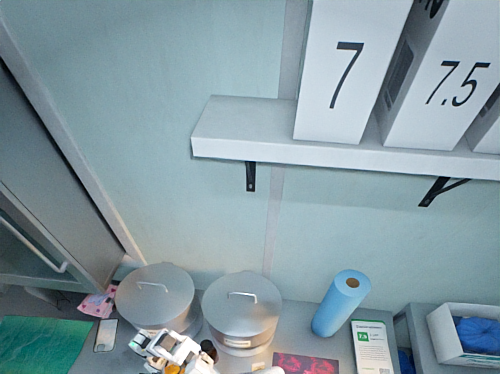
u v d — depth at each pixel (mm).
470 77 230
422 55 225
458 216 476
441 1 205
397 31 210
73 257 525
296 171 439
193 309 648
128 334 748
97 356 714
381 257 599
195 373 384
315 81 247
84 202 533
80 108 395
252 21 289
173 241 646
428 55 220
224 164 445
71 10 301
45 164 434
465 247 539
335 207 494
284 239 588
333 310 605
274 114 326
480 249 538
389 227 519
